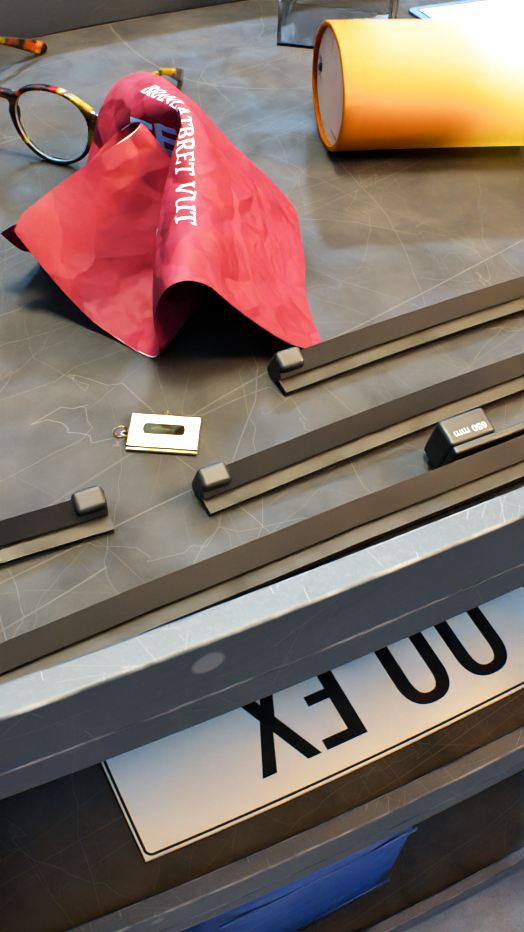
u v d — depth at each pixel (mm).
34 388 411
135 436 392
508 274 477
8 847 544
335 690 623
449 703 619
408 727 607
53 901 524
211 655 301
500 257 486
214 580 337
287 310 430
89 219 428
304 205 509
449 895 893
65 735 297
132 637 294
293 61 625
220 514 371
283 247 450
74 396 409
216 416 404
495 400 411
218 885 504
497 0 716
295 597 306
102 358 425
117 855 545
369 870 835
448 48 497
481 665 638
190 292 424
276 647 316
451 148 557
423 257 483
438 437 376
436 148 556
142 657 290
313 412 408
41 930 512
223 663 308
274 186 472
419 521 365
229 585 339
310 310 452
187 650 292
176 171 408
